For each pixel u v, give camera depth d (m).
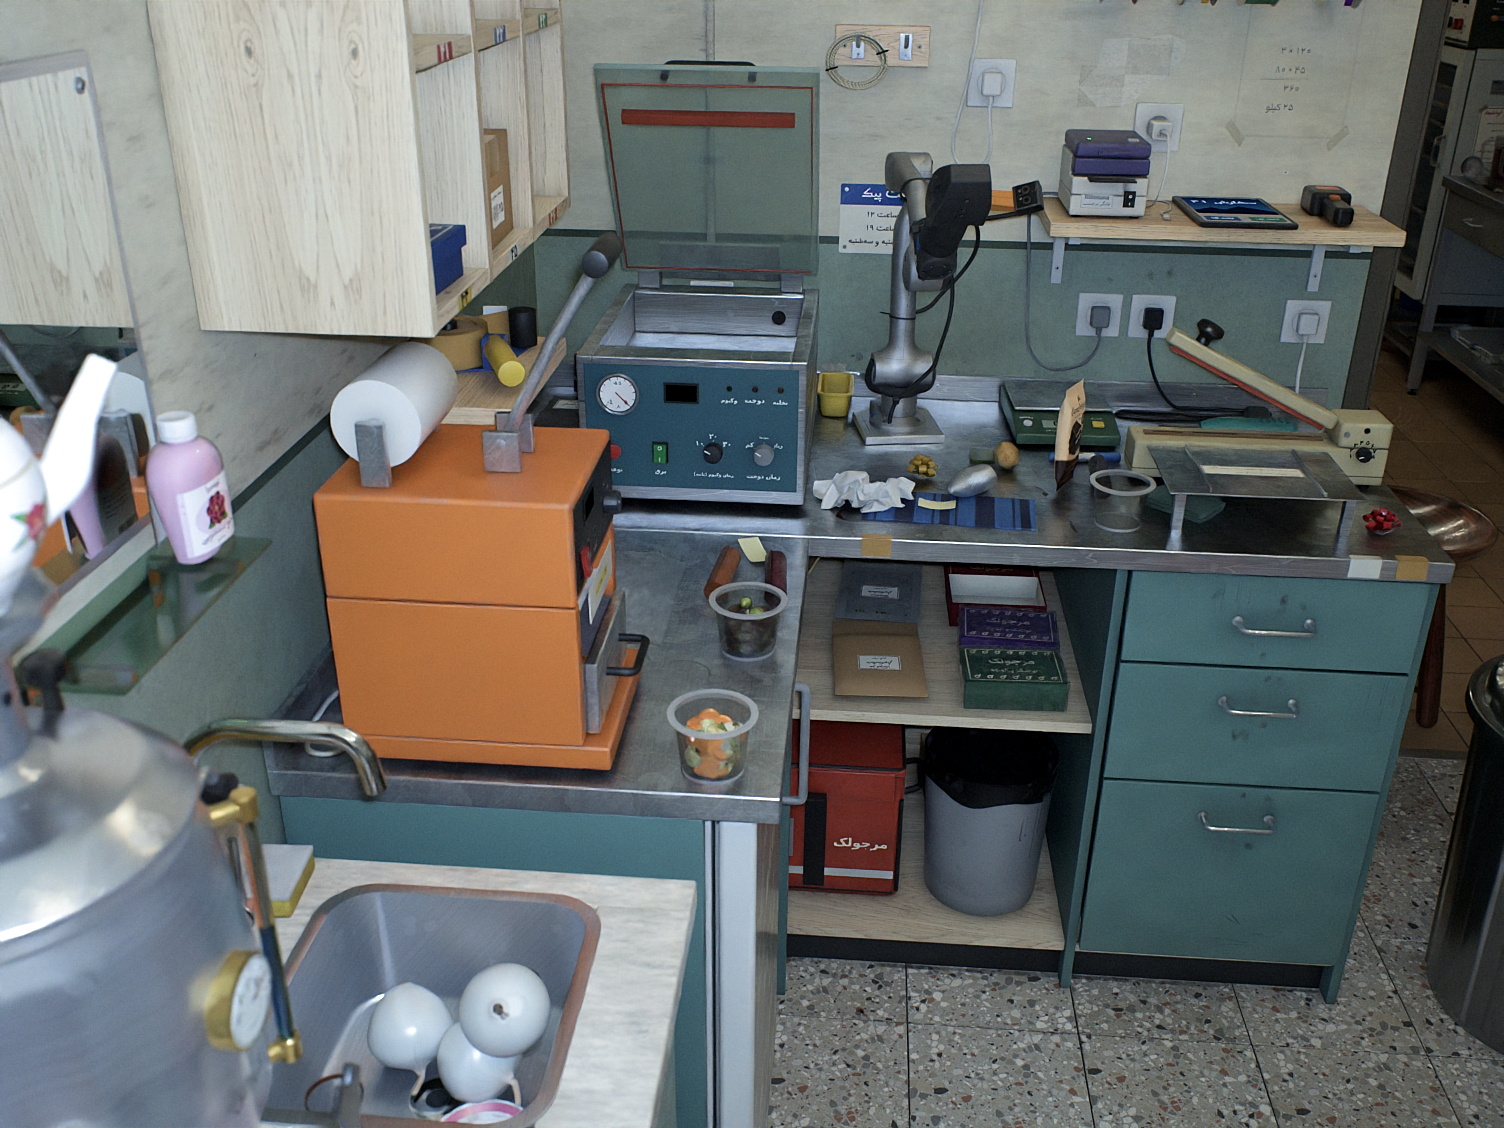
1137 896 2.382
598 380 2.137
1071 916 2.434
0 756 0.704
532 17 1.649
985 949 2.532
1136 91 2.465
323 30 1.207
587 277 1.394
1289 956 2.412
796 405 2.129
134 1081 0.717
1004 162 2.536
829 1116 2.234
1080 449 2.482
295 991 1.309
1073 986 2.511
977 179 1.968
